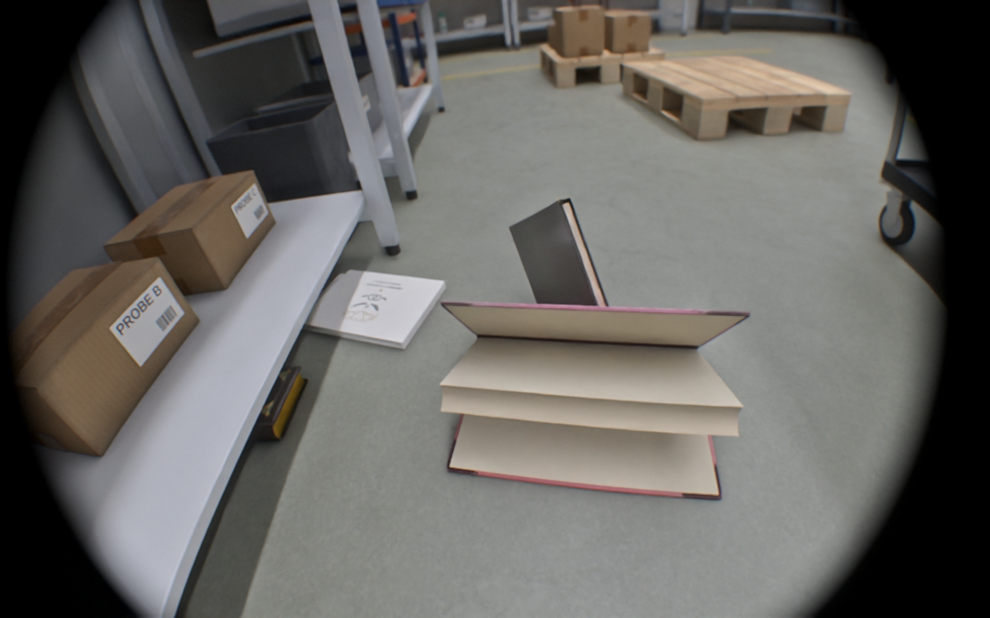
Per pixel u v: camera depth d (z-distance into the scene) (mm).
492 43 4408
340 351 732
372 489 514
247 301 613
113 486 369
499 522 462
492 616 383
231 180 735
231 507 509
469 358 563
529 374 503
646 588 383
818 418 497
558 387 463
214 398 457
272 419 573
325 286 911
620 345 608
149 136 973
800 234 835
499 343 628
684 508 442
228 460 392
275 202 987
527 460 515
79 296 460
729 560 388
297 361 725
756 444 487
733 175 1100
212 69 1230
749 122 1392
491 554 434
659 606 367
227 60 1308
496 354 578
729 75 1510
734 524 416
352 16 965
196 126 1089
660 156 1264
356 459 552
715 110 1280
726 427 411
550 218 545
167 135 1034
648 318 447
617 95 1951
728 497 442
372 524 476
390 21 2043
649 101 1676
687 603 364
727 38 3392
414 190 1221
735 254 808
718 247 835
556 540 437
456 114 2013
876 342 574
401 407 614
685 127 1410
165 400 463
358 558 445
